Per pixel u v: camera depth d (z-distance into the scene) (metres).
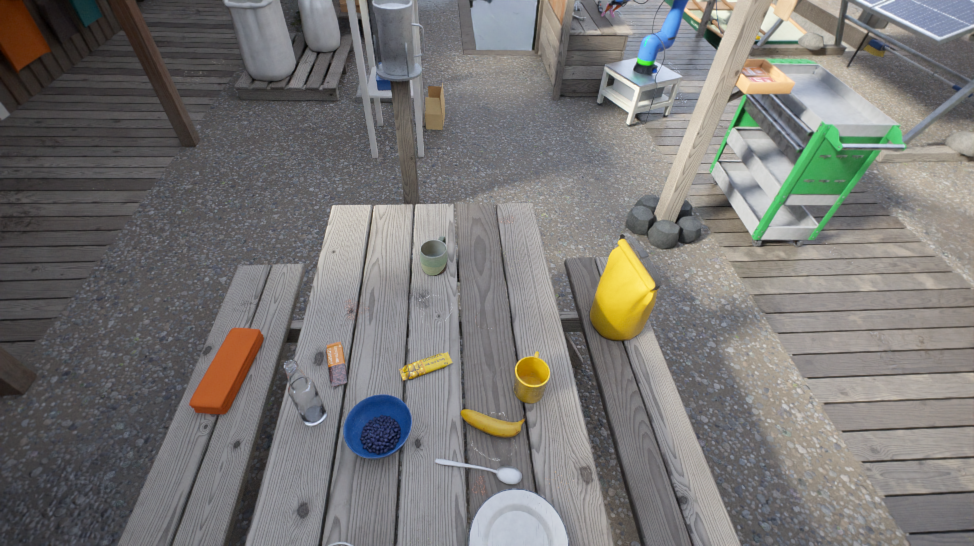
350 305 1.333
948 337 2.296
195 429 1.360
